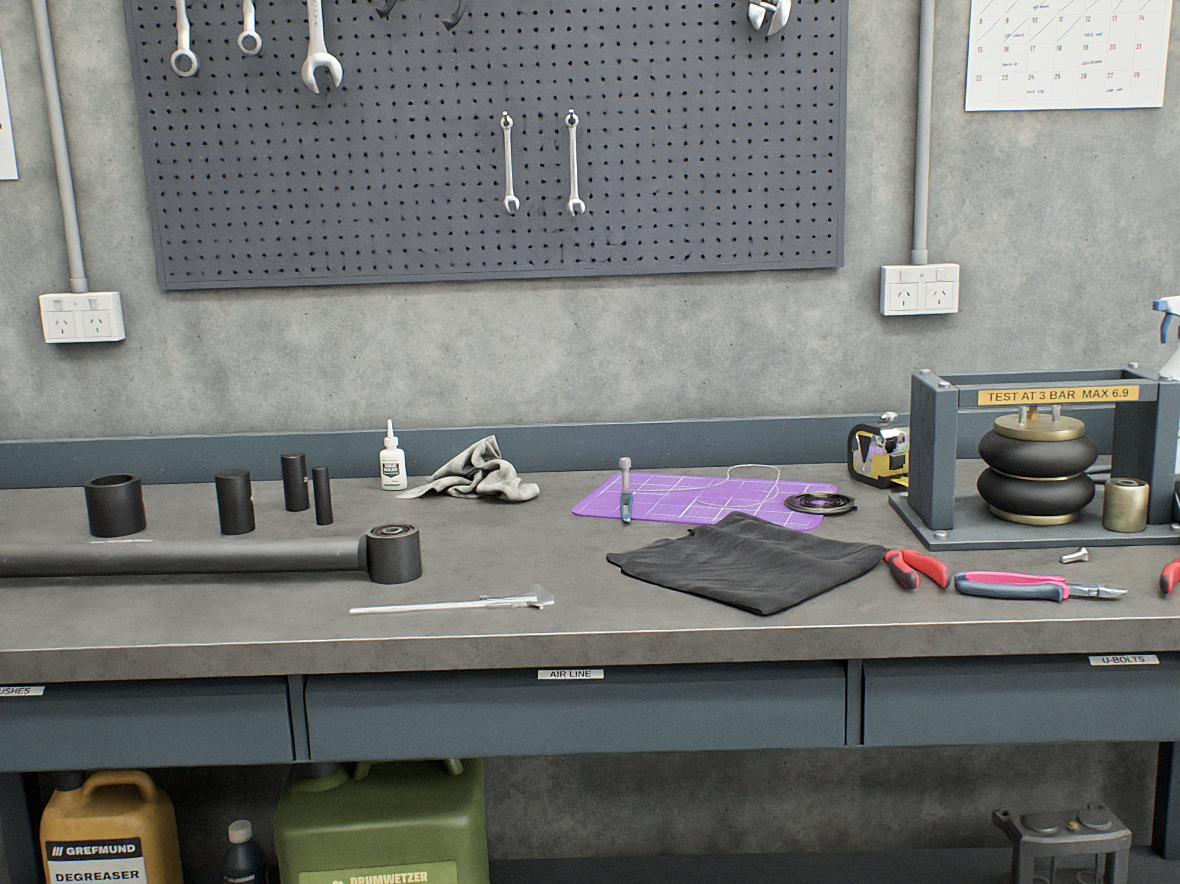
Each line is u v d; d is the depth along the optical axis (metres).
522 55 1.784
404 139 1.815
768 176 1.823
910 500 1.623
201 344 1.915
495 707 1.335
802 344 1.904
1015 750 2.070
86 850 1.825
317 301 1.896
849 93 1.812
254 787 2.103
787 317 1.894
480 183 1.849
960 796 2.092
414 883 1.612
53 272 1.890
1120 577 1.370
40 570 1.461
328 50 1.786
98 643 1.284
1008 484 1.527
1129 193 1.843
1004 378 1.578
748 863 2.028
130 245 1.878
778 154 1.815
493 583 1.422
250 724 1.343
